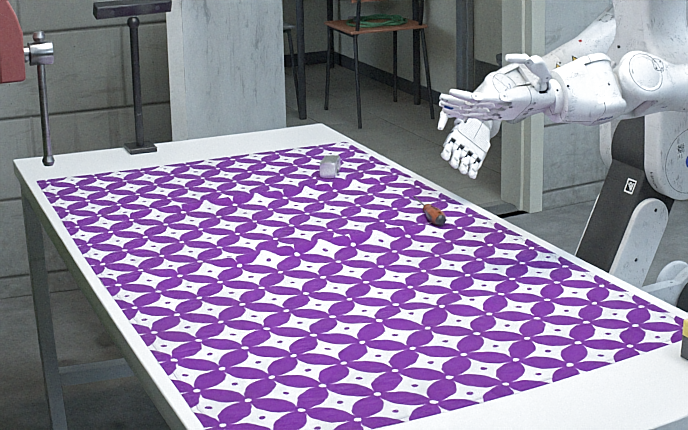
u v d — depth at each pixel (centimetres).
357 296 168.0
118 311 162.6
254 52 334.8
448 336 152.9
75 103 347.9
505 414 130.0
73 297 347.9
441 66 588.9
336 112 586.5
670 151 207.7
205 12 288.9
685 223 402.1
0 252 342.7
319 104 604.6
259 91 340.3
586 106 176.2
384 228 194.1
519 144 423.5
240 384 139.6
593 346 147.2
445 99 171.2
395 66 601.3
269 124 351.8
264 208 209.9
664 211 213.3
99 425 265.7
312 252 185.9
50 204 212.3
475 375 140.7
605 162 224.6
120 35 351.7
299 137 259.7
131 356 151.3
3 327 322.7
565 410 130.0
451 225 198.0
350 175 229.6
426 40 601.3
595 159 432.2
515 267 177.5
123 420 268.9
